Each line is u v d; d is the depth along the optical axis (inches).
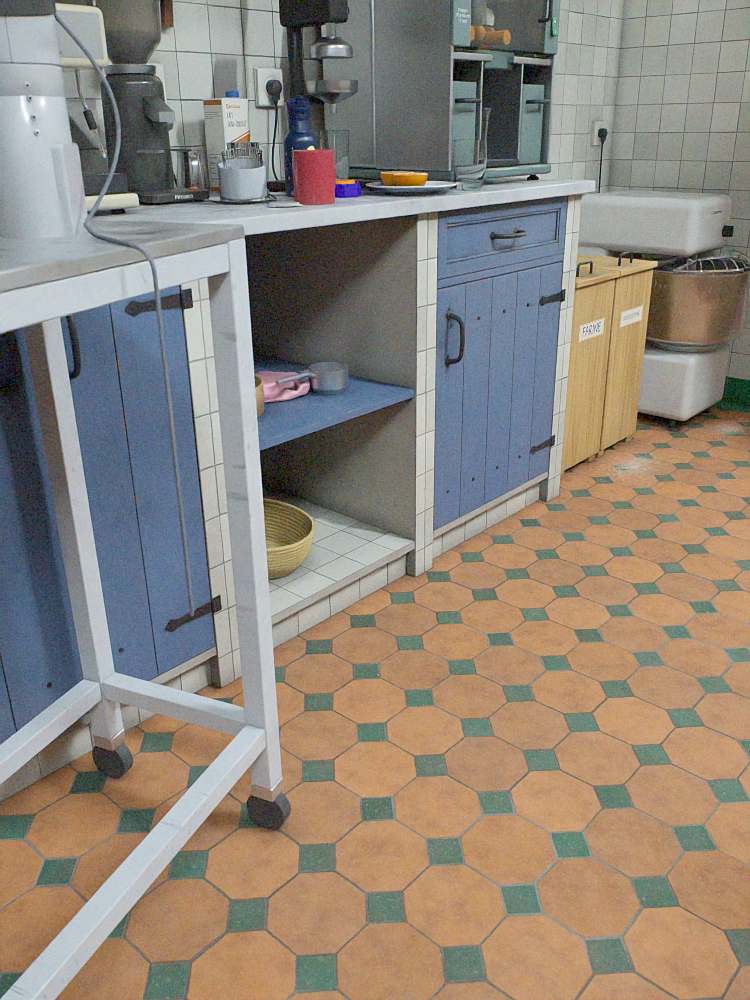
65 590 56.15
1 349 49.01
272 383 77.41
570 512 99.59
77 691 55.37
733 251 122.86
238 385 43.45
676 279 116.74
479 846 53.77
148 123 68.58
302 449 91.40
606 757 61.15
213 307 42.36
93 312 52.67
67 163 37.27
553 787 58.46
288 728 64.52
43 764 59.64
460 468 86.92
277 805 54.08
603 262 111.70
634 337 113.53
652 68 130.49
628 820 55.62
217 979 45.60
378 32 80.36
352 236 77.89
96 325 53.04
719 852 53.09
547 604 80.65
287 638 75.40
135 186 69.93
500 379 88.22
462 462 86.89
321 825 55.54
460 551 90.86
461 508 88.89
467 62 81.00
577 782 58.87
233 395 43.79
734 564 87.46
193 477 61.70
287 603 73.56
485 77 87.57
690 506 100.73
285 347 88.36
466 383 83.93
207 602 65.78
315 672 71.08
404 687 69.04
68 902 50.26
